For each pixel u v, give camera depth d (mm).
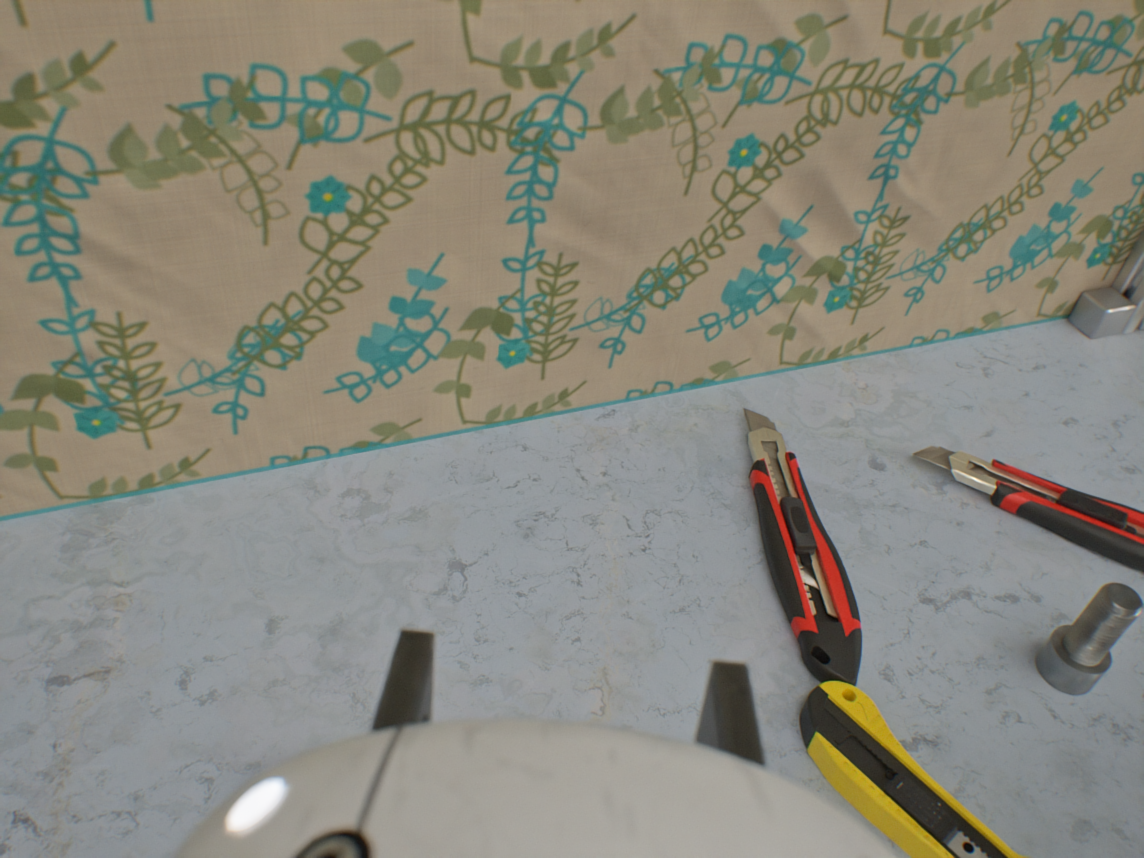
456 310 535
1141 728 492
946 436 641
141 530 526
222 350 498
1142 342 740
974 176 609
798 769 459
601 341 591
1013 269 688
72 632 477
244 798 82
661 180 524
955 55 538
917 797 432
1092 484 620
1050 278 711
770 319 632
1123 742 485
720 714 107
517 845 70
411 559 528
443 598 511
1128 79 600
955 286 678
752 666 498
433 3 417
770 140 532
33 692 453
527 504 564
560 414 622
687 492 583
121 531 524
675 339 613
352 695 466
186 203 438
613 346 598
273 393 529
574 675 485
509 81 454
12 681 456
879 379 678
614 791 76
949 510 592
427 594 512
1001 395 678
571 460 594
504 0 427
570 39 451
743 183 546
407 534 540
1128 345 735
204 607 494
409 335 535
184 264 458
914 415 654
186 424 522
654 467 596
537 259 531
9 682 455
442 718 461
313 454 570
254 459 556
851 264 624
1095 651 485
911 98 548
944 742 476
